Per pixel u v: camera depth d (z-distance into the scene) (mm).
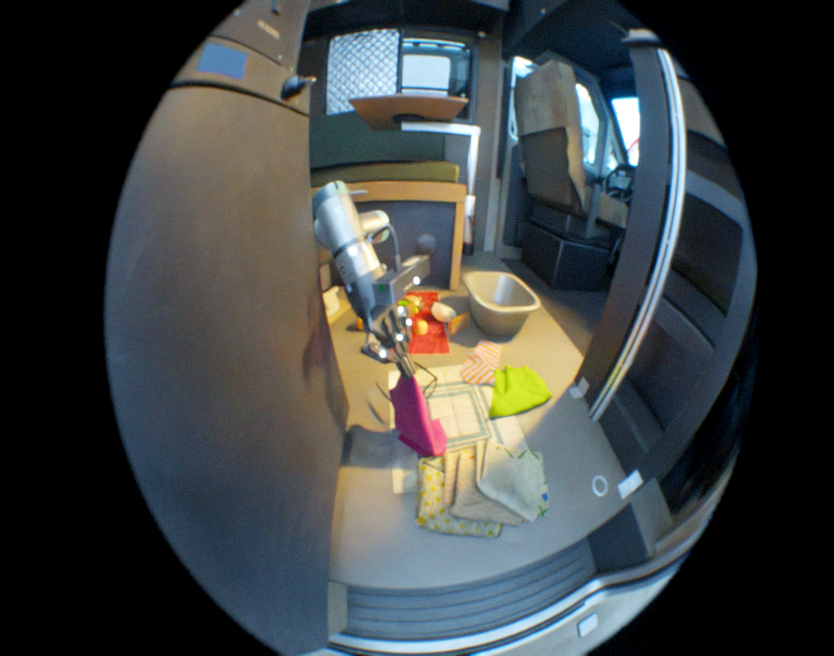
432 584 221
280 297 190
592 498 309
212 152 69
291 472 175
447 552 270
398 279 259
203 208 76
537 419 500
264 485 124
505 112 1128
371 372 614
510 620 222
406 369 361
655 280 288
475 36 803
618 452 369
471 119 1156
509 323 747
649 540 157
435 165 811
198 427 69
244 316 132
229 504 75
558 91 618
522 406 515
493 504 307
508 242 1645
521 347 734
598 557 280
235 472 94
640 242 334
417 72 1477
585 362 549
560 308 980
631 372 573
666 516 173
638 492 273
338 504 321
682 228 301
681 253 327
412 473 393
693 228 256
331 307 810
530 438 458
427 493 329
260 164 128
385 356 318
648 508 225
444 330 794
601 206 877
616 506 272
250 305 140
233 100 68
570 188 864
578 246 1029
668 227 234
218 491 69
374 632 198
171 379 54
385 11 581
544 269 1204
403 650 158
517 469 387
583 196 848
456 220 887
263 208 146
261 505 111
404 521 314
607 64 600
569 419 490
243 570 52
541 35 532
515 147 1299
